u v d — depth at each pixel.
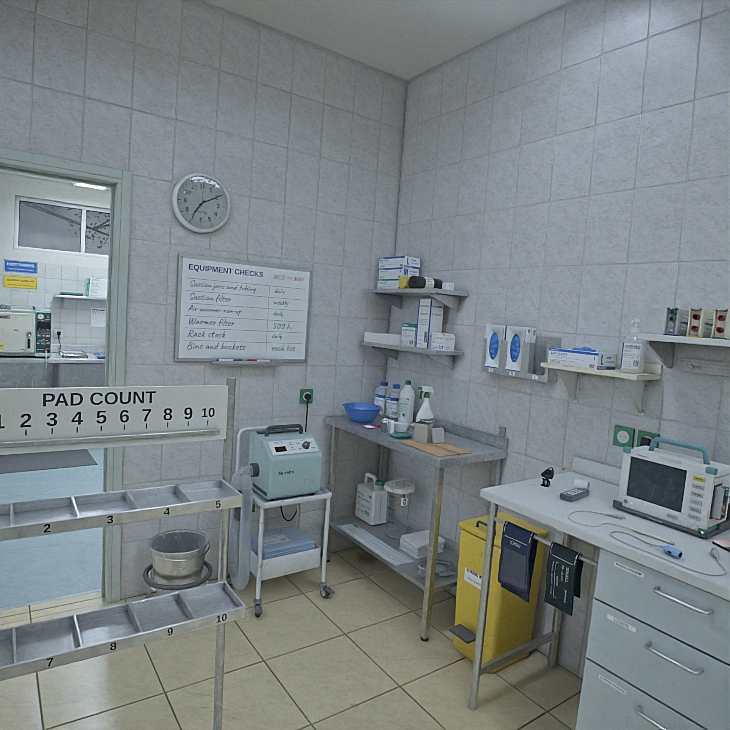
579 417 2.306
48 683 2.011
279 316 2.958
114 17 2.337
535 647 2.250
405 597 2.880
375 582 3.024
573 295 2.335
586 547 2.270
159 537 2.617
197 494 1.321
